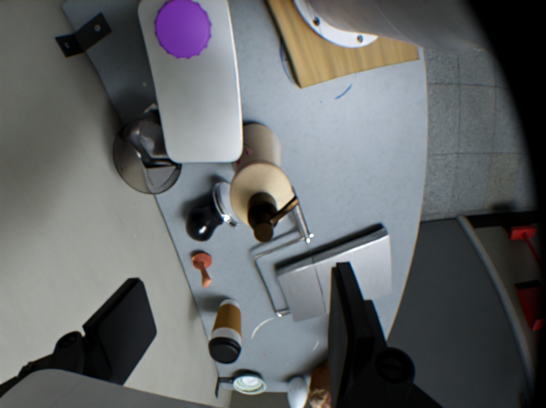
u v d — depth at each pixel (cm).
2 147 20.4
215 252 43.5
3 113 20.4
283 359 52.5
